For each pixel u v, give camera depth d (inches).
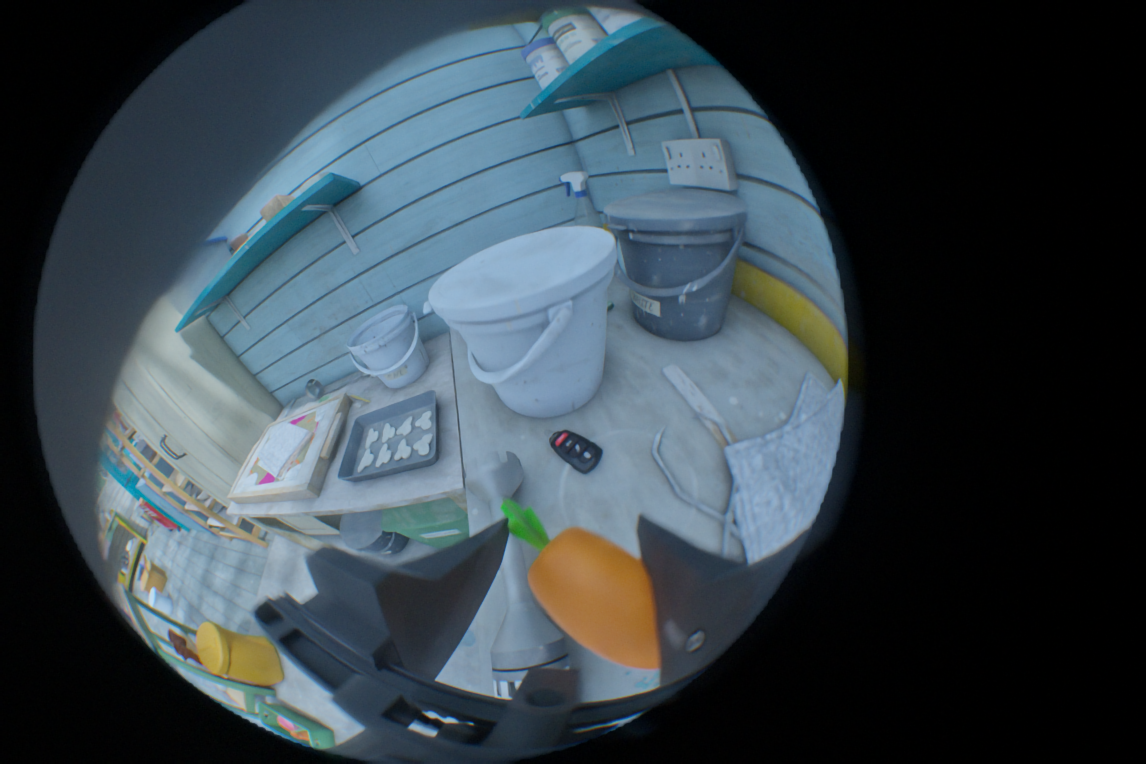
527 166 23.31
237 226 25.44
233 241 23.78
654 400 9.56
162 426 26.57
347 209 25.97
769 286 6.69
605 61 5.61
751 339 7.71
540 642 3.72
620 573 2.17
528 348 9.07
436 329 35.42
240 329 34.37
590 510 7.70
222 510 53.40
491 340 9.58
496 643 4.27
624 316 14.97
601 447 9.45
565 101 13.08
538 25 9.68
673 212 7.48
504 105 19.21
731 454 5.15
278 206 19.37
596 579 2.24
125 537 59.65
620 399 10.69
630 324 14.11
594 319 8.58
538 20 8.93
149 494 47.36
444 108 19.65
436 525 27.36
